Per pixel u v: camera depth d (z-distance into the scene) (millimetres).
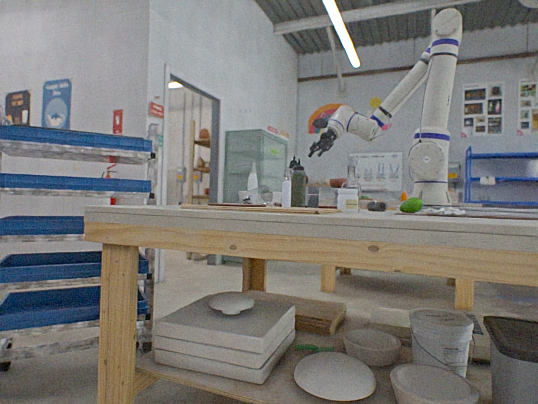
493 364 1050
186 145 8400
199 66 4082
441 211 1089
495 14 5558
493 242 718
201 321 1280
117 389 1158
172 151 8557
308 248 873
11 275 1410
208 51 4246
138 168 3346
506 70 5887
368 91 6766
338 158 6972
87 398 1475
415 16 5663
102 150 1540
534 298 3319
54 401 1447
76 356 1855
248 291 2033
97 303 1797
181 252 5503
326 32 6357
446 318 1257
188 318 1308
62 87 3770
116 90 3471
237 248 950
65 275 1497
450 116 6206
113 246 1176
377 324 1554
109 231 1131
